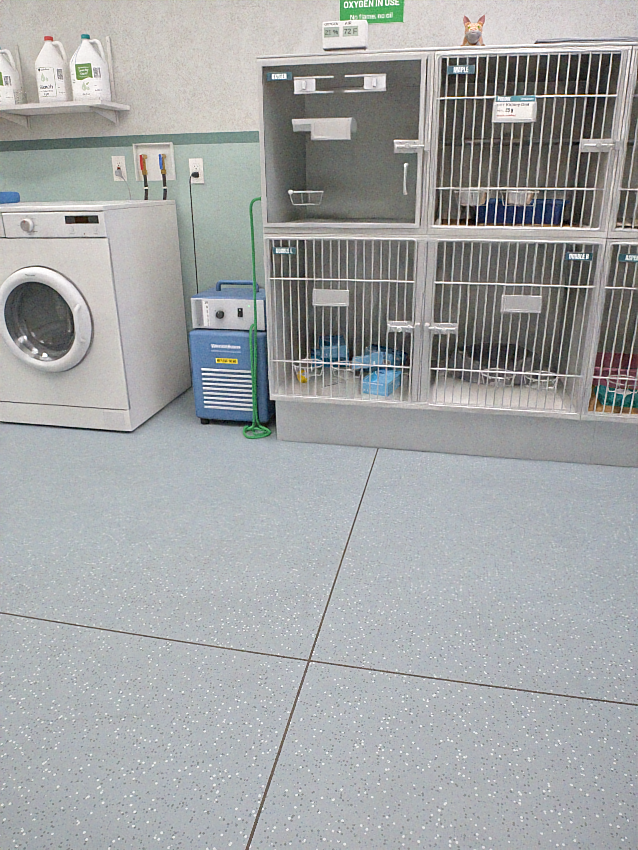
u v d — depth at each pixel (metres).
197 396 2.802
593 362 2.230
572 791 1.119
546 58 2.043
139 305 2.737
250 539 1.943
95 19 2.815
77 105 2.713
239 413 2.789
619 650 1.462
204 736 1.245
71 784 1.140
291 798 1.116
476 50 1.965
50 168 3.121
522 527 1.995
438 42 2.573
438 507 2.123
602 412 2.292
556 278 2.791
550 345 2.904
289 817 1.081
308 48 2.683
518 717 1.283
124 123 2.964
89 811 1.090
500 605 1.628
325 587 1.710
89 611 1.616
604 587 1.693
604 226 2.075
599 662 1.427
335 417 2.590
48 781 1.146
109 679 1.391
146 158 2.992
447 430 2.509
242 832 1.055
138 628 1.554
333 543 1.918
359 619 1.583
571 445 2.425
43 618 1.589
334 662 1.440
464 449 2.524
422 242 2.218
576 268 2.540
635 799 1.100
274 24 2.675
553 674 1.395
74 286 2.557
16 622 1.573
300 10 2.634
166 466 2.446
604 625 1.547
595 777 1.145
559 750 1.204
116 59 2.862
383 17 2.578
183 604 1.643
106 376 2.672
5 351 2.733
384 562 1.820
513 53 1.934
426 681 1.382
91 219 2.422
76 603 1.647
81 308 2.537
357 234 2.255
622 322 2.800
